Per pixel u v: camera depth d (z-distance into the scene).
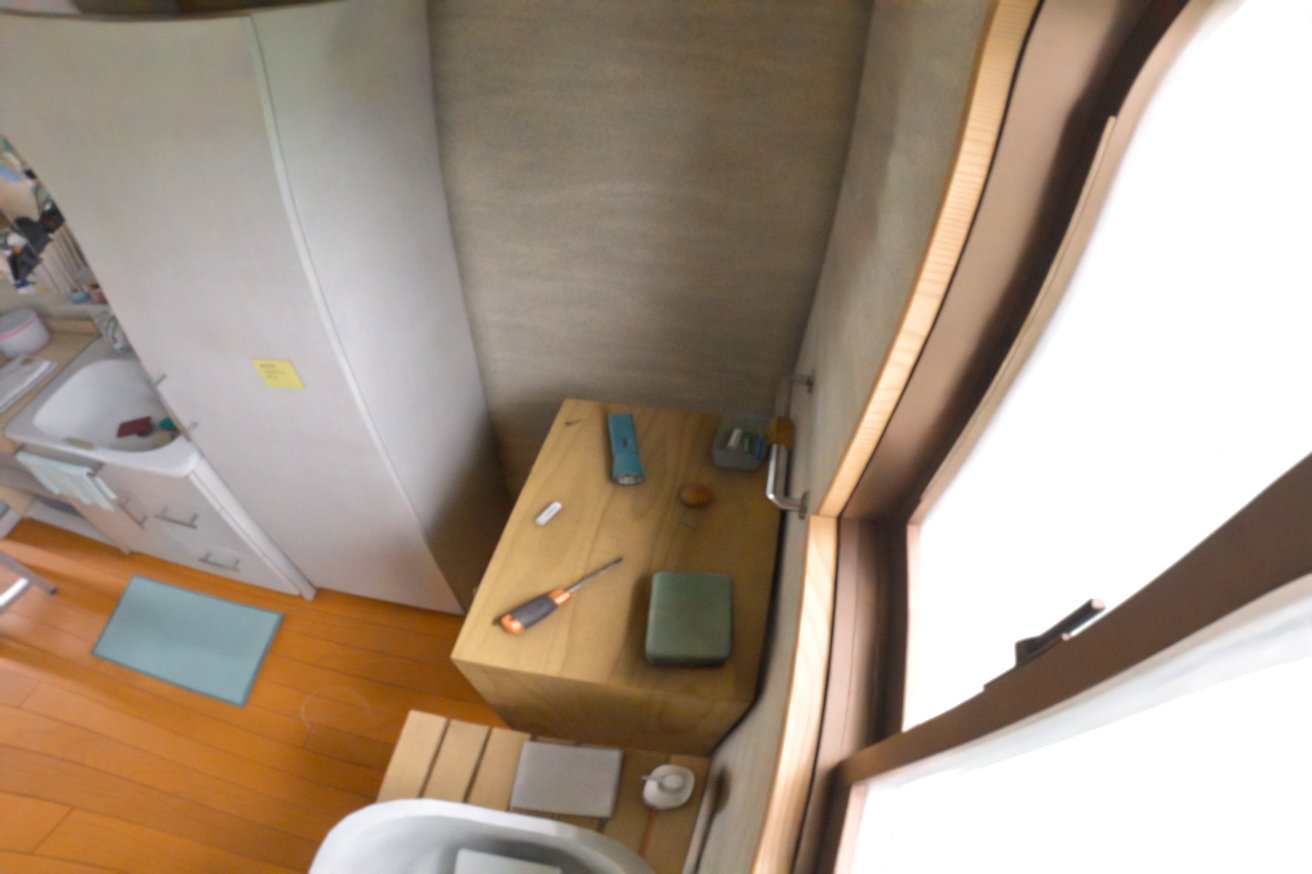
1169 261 0.255
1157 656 0.171
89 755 1.370
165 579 1.878
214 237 0.792
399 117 0.917
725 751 1.046
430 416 1.361
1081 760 0.196
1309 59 0.182
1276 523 0.132
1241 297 0.202
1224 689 0.143
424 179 1.076
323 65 0.674
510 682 0.923
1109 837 0.165
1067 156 0.332
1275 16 0.198
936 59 0.432
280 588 1.779
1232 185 0.205
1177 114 0.237
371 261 0.993
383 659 1.740
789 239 1.162
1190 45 0.232
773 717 0.710
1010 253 0.407
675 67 0.905
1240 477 0.196
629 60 0.903
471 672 0.914
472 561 1.793
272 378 1.038
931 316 0.471
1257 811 0.127
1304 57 0.184
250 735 1.499
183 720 1.498
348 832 0.664
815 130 0.967
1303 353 0.170
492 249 1.281
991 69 0.299
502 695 1.010
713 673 0.860
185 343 0.997
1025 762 0.235
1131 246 0.292
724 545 1.025
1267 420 0.184
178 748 1.425
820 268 1.204
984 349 0.482
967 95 0.327
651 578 0.977
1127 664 0.182
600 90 0.960
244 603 1.843
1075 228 0.344
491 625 0.910
